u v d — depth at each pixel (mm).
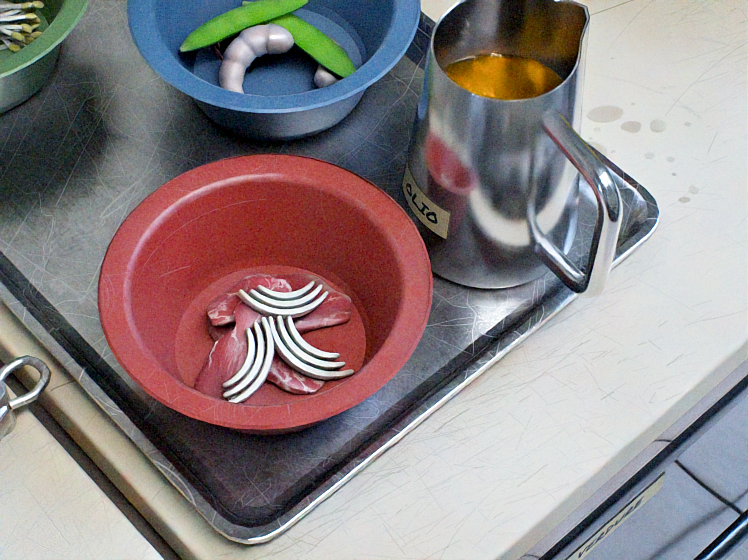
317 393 690
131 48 813
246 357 680
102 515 665
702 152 779
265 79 793
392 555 656
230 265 724
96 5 830
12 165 769
